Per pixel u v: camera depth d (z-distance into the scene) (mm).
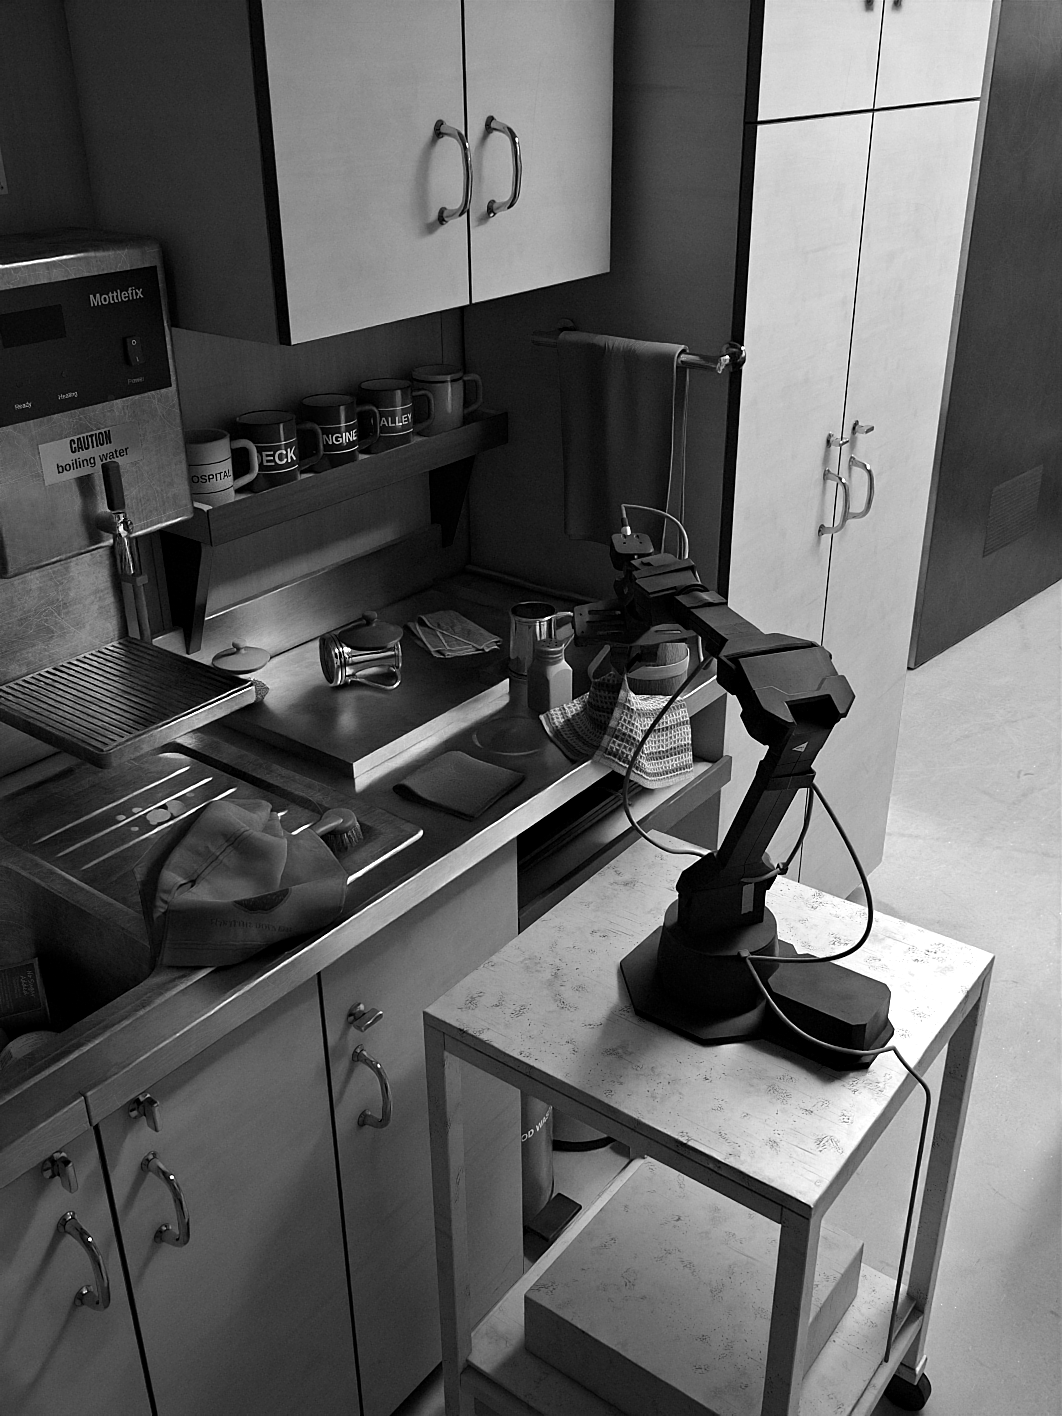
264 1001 1329
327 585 2071
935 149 2214
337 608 2102
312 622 2066
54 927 1496
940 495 3847
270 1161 1452
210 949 1346
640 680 1879
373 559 2137
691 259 1889
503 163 1688
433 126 1575
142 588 1769
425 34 1526
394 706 1870
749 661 1243
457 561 2307
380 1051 1560
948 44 2147
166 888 1402
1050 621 4411
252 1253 1471
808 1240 1253
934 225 2293
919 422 2478
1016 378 3973
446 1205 1599
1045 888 3049
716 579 2060
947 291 2416
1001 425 3997
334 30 1423
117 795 1665
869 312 2184
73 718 1585
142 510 1585
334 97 1448
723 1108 1347
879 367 2273
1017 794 3422
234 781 1694
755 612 2151
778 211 1866
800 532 2203
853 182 2018
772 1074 1390
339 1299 1634
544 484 2198
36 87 1516
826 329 2079
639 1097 1361
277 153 1408
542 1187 2180
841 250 2047
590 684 1928
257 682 1898
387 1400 1793
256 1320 1510
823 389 2127
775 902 1662
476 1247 1874
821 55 1844
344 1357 1678
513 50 1647
